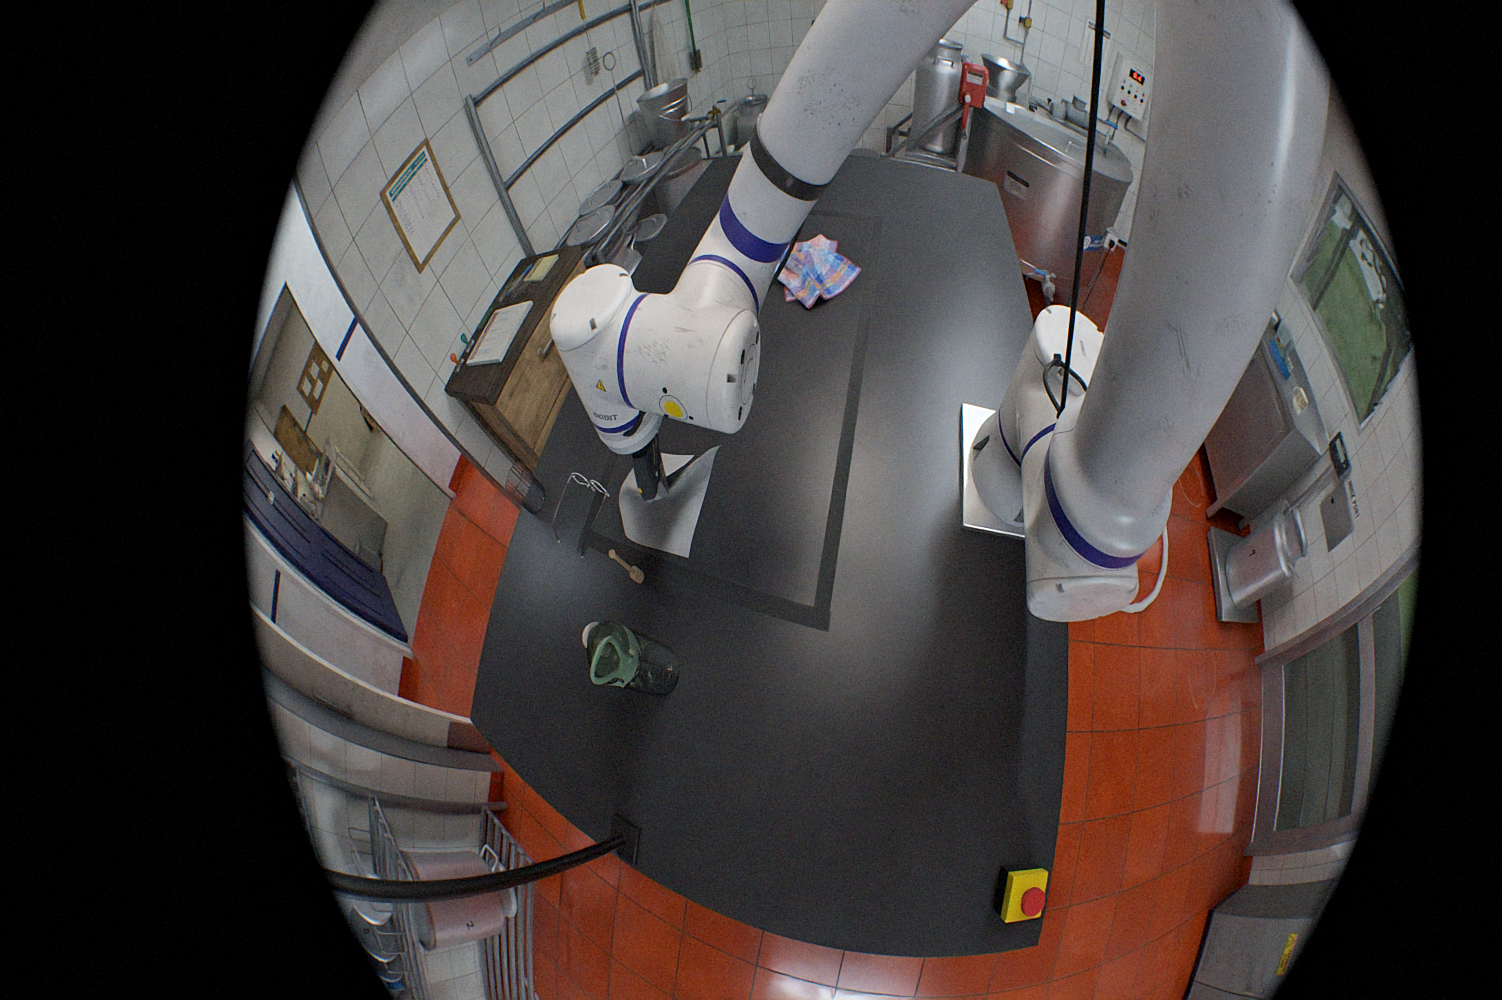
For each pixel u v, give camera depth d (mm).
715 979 831
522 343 850
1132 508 251
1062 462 314
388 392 983
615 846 396
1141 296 160
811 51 195
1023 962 800
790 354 822
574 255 992
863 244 994
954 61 1440
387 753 399
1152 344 163
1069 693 1253
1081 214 219
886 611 598
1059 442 323
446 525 1608
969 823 455
